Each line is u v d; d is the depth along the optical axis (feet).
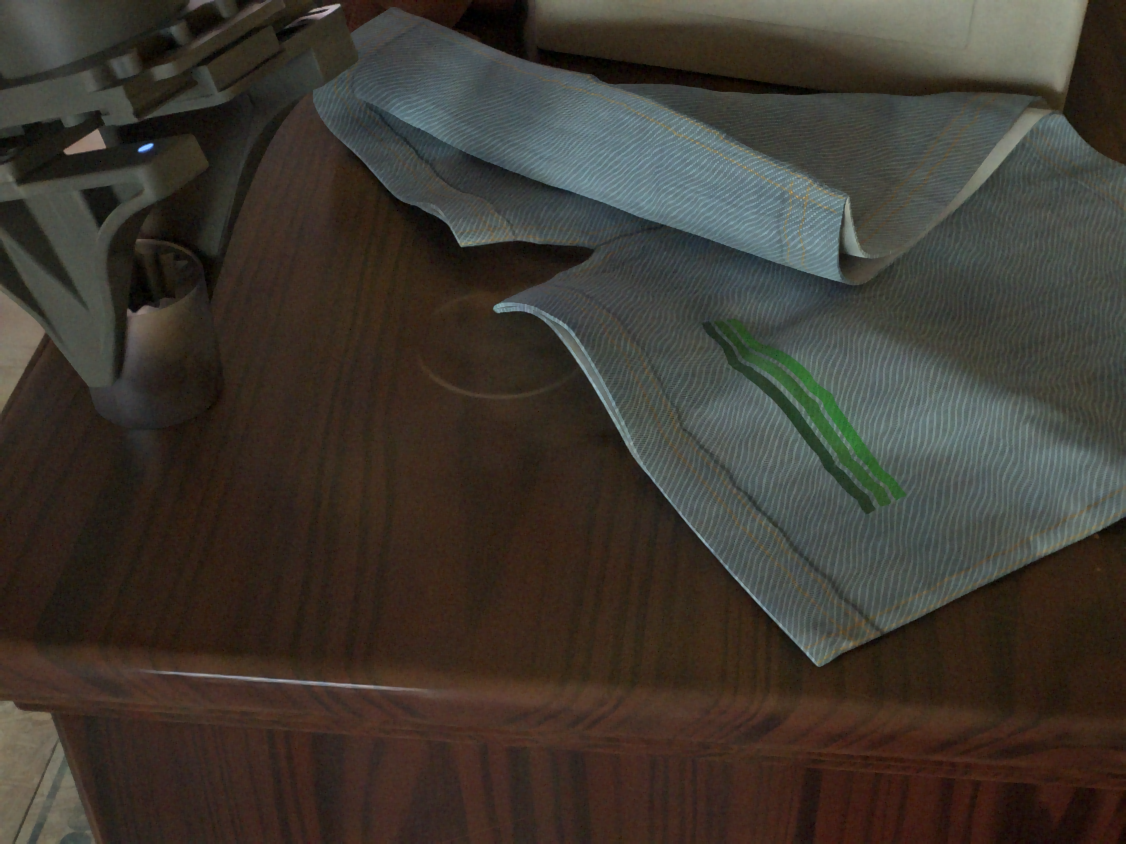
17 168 1.356
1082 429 1.568
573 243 1.895
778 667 1.386
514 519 1.538
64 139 1.398
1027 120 2.007
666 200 1.848
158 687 1.412
